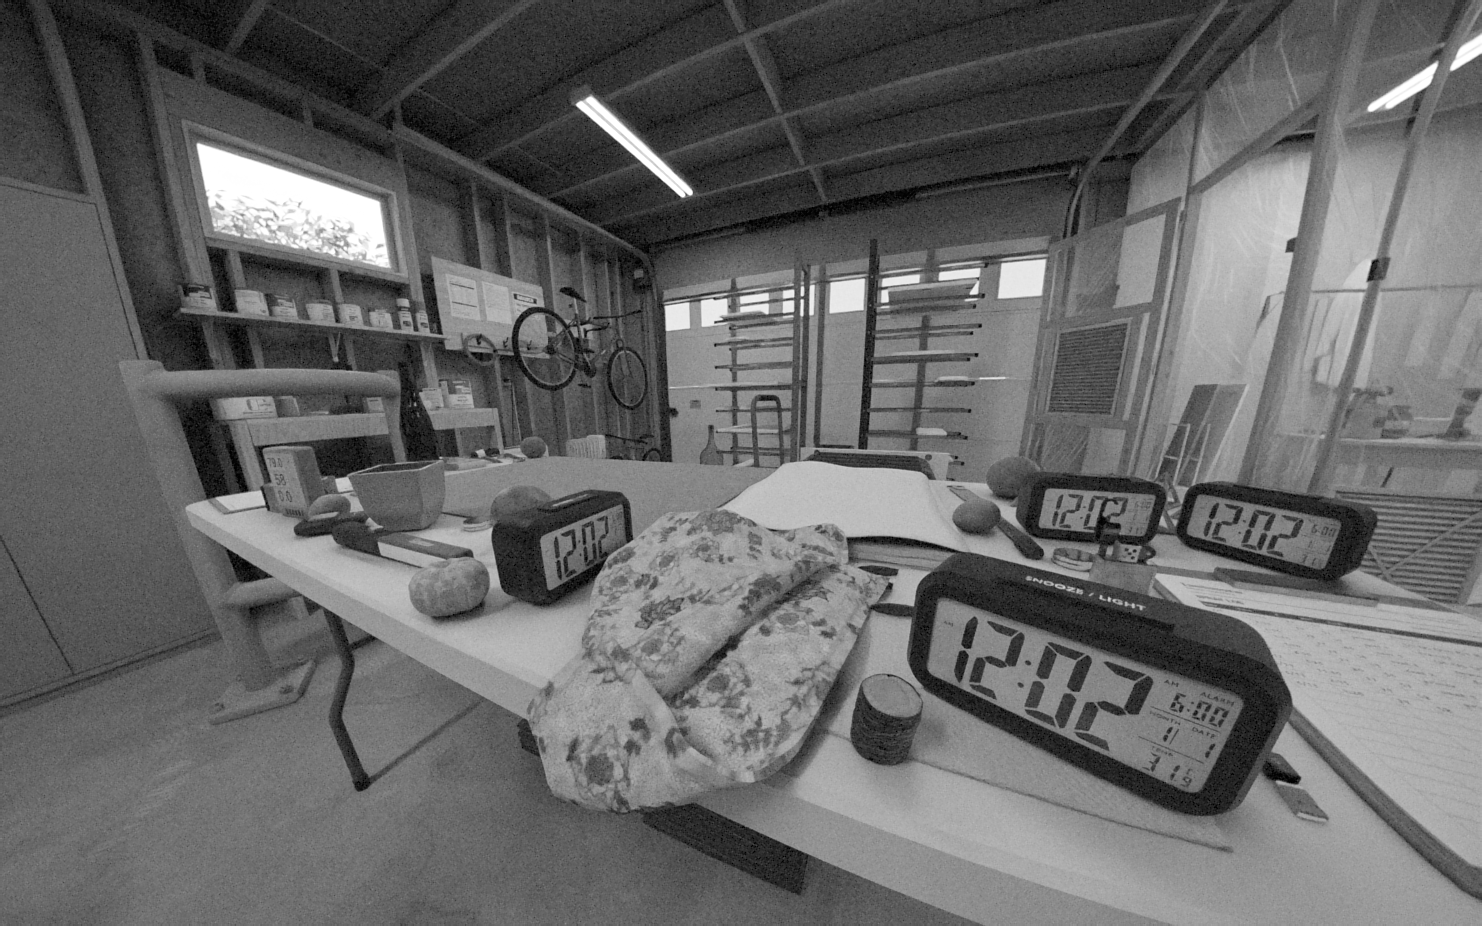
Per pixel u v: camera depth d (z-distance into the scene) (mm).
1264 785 140
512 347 2765
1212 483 376
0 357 935
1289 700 107
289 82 1685
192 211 1483
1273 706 107
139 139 1377
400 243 2247
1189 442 2400
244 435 1397
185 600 1339
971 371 3116
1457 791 120
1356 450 1127
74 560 1091
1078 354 2496
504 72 1978
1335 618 239
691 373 4245
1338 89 1051
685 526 362
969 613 185
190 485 967
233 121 1543
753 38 1699
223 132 1521
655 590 298
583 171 2811
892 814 149
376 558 423
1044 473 445
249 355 1756
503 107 2240
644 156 2496
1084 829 136
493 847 753
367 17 1576
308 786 861
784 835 172
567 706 198
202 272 1541
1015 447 3108
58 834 687
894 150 2744
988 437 3178
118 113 1315
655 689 202
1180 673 127
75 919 559
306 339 2001
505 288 2903
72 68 1203
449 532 510
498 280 2845
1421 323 1808
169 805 780
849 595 293
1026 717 172
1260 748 111
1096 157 2187
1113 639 140
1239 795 117
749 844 691
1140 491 388
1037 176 2588
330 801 829
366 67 1847
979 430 3195
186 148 1432
